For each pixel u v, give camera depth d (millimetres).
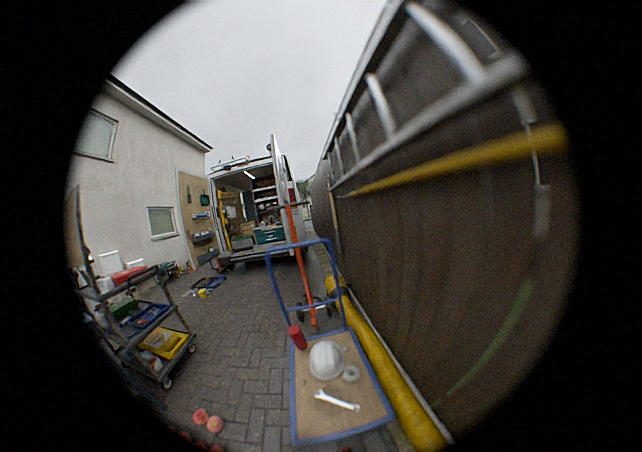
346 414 212
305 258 2849
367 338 663
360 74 289
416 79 189
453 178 216
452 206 235
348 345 625
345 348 600
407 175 315
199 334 743
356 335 738
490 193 137
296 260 2802
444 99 156
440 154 239
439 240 289
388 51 181
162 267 1683
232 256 2215
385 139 418
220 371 444
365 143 558
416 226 375
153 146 1675
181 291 1516
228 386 351
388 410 188
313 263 2507
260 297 1518
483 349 101
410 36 111
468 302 184
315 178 2506
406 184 384
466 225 203
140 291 1100
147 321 306
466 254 205
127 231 1093
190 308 1117
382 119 390
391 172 444
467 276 198
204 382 313
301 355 584
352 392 318
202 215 1588
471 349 131
